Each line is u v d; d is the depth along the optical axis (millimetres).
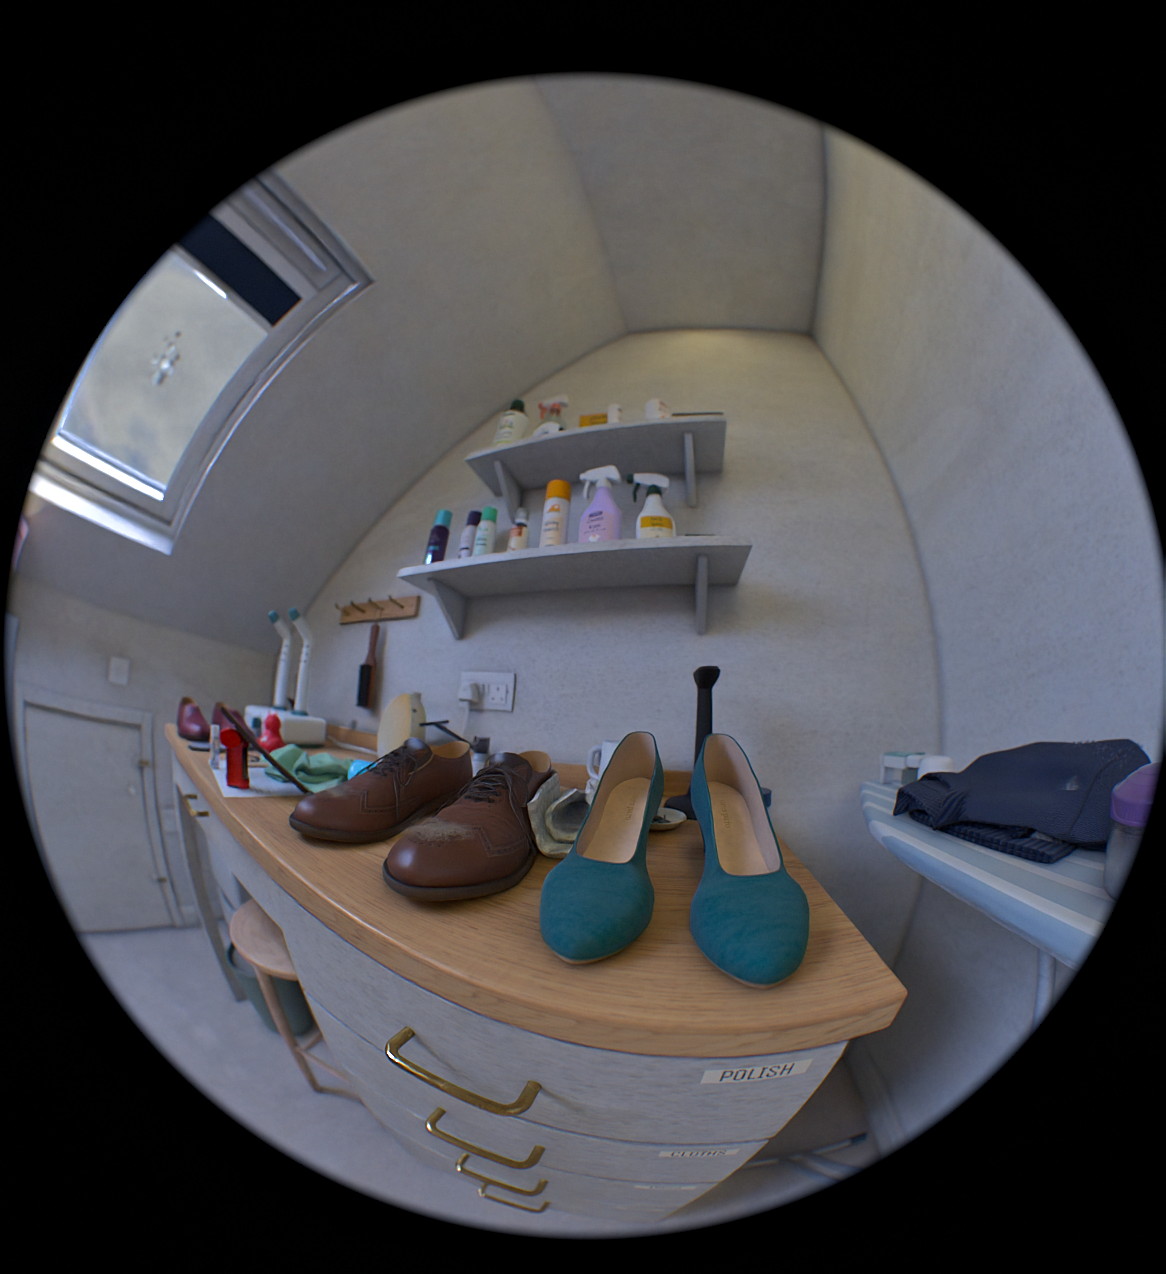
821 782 531
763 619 620
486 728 731
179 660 608
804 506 633
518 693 726
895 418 479
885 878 436
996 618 305
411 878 177
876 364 455
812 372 684
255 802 253
